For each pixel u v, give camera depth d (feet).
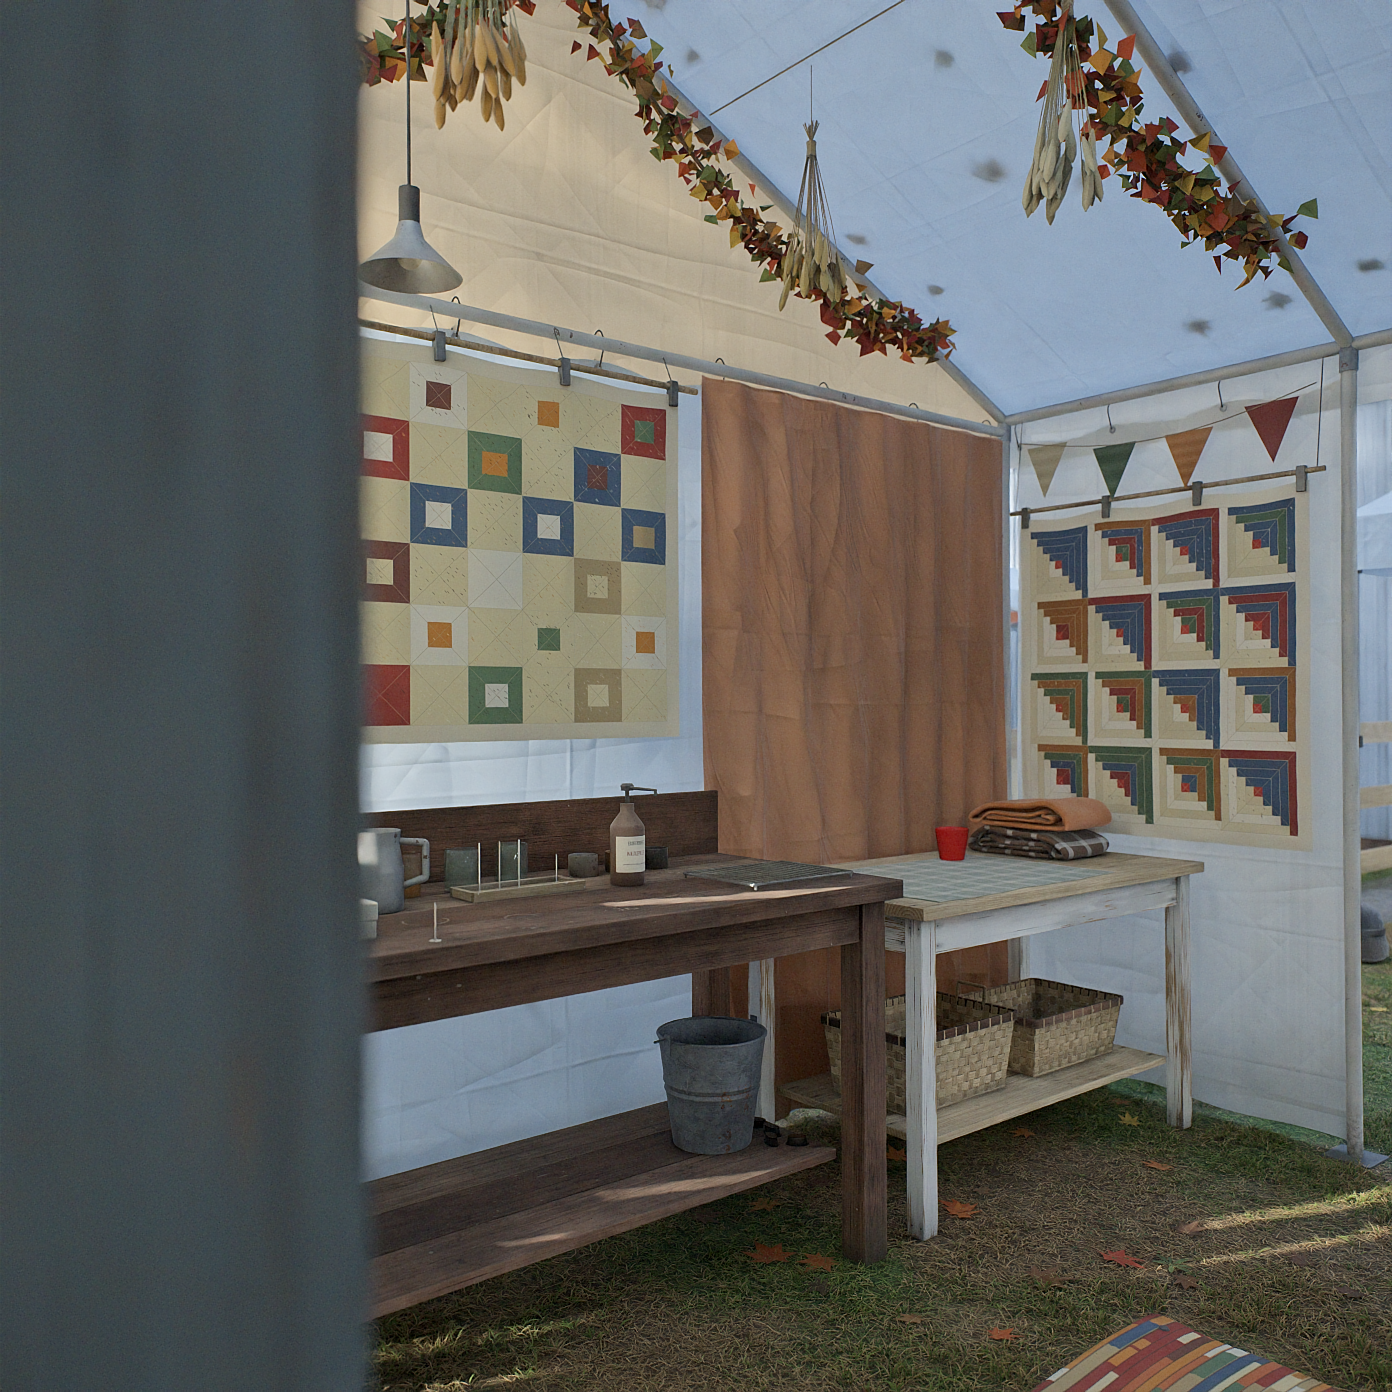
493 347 9.131
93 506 1.147
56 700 1.126
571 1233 7.283
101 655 1.150
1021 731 13.035
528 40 9.736
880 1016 8.648
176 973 1.191
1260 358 11.186
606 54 10.226
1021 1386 6.983
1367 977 17.356
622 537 9.900
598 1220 7.462
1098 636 12.321
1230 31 8.313
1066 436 12.937
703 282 10.882
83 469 1.142
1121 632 12.130
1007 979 13.089
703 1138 8.508
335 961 1.293
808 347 11.700
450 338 8.904
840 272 9.596
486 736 9.092
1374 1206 9.366
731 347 11.086
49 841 1.121
